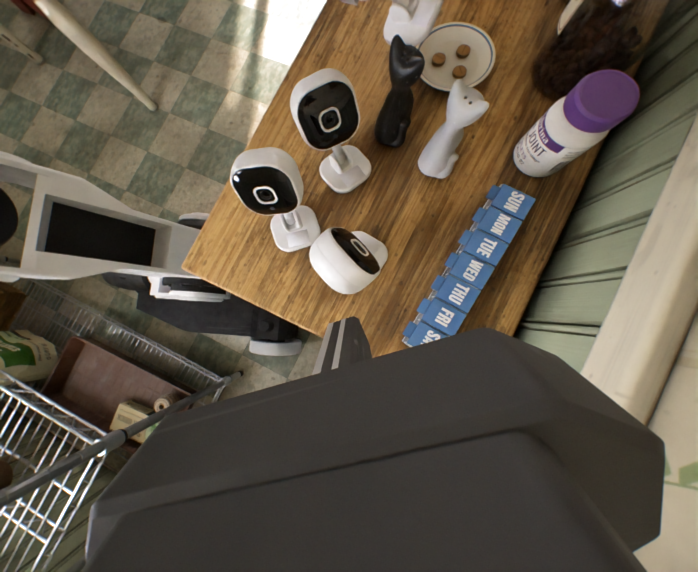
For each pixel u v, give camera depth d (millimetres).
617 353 181
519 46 340
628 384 167
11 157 342
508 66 339
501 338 55
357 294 326
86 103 1341
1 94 1393
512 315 308
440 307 287
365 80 354
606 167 314
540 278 335
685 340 167
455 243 322
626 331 182
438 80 339
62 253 393
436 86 328
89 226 420
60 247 391
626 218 249
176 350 1169
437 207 328
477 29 332
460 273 289
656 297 175
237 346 1147
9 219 360
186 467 53
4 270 329
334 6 369
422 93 345
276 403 61
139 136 1295
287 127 357
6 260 1159
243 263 343
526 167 311
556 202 317
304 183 347
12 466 861
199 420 66
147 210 1251
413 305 319
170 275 491
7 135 1363
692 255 171
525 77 335
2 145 1360
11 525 727
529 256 313
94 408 1005
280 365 1123
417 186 333
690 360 160
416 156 337
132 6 1377
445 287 289
